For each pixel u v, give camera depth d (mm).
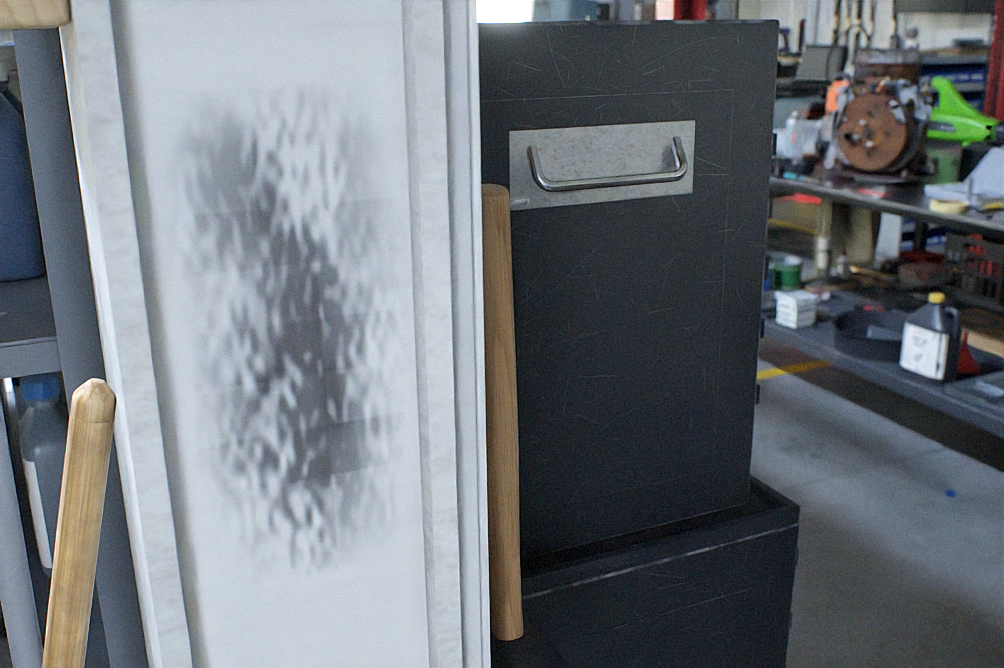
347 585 468
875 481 3259
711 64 860
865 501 3126
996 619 2494
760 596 1007
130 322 382
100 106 357
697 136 872
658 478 959
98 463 531
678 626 969
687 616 971
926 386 3274
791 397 3994
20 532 710
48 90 792
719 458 986
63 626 546
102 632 1008
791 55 8216
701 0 7378
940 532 2927
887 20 7488
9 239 1016
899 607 2558
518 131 800
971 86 6135
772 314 4050
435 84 406
